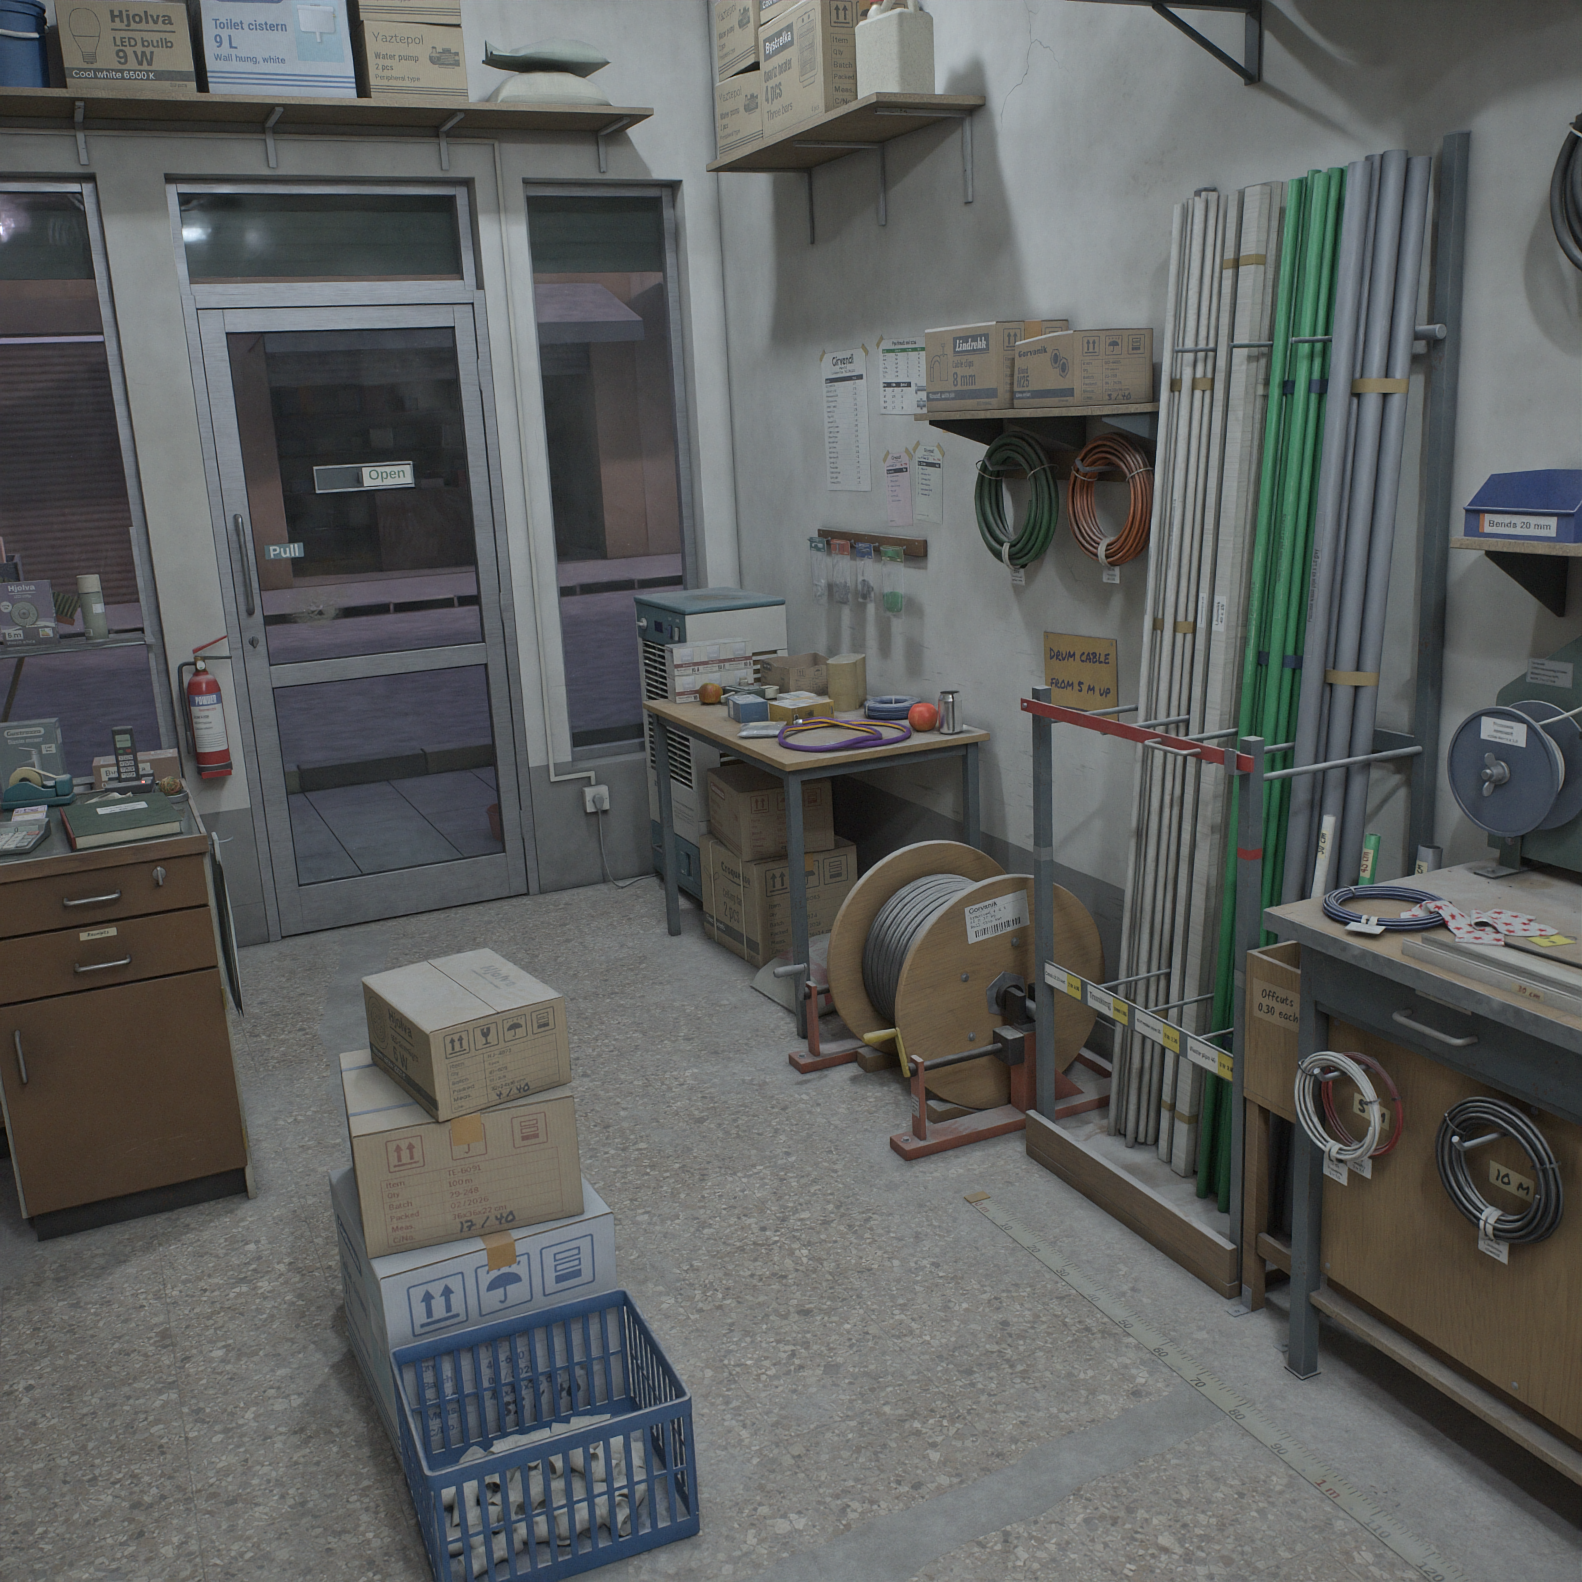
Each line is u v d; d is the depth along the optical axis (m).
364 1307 2.663
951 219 4.069
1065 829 4.001
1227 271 2.986
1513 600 2.654
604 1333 2.612
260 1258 3.228
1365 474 2.722
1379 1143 2.452
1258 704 2.999
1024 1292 2.962
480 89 4.980
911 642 4.598
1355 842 2.857
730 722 4.544
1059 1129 3.380
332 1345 2.908
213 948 3.319
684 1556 2.324
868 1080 3.926
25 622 4.608
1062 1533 2.331
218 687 4.909
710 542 5.621
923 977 3.567
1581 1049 1.972
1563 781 2.443
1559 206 2.360
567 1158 2.586
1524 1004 2.054
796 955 4.154
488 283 5.111
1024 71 3.689
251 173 4.748
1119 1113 3.499
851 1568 2.282
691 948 4.961
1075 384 3.300
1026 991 3.702
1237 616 3.061
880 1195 3.353
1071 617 3.840
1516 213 2.539
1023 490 3.950
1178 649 3.208
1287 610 2.911
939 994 3.596
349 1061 2.749
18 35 4.194
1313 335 2.801
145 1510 2.485
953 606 4.348
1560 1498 2.349
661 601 5.257
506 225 5.098
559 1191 2.594
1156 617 3.266
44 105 4.328
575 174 5.160
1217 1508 2.366
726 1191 3.405
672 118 5.259
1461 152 2.590
